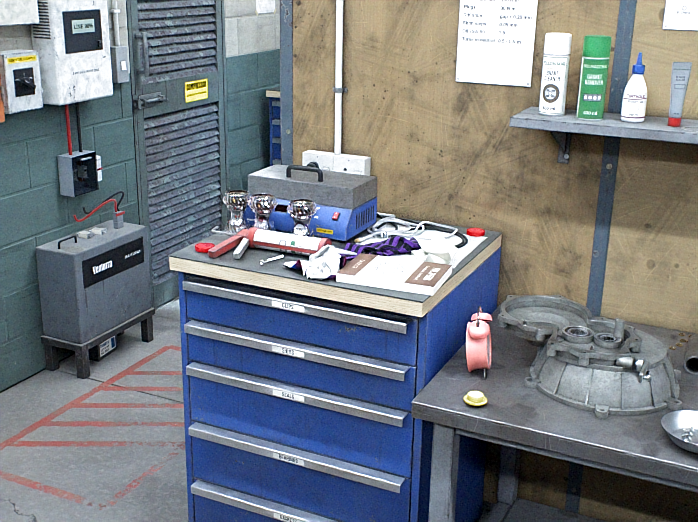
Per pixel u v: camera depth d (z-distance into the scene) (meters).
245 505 2.492
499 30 2.452
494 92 2.508
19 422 3.564
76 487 3.142
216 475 2.554
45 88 3.687
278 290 2.286
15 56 3.464
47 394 3.789
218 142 4.991
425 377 2.177
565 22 2.376
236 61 5.011
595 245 2.504
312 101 2.759
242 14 4.994
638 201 2.423
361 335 2.216
